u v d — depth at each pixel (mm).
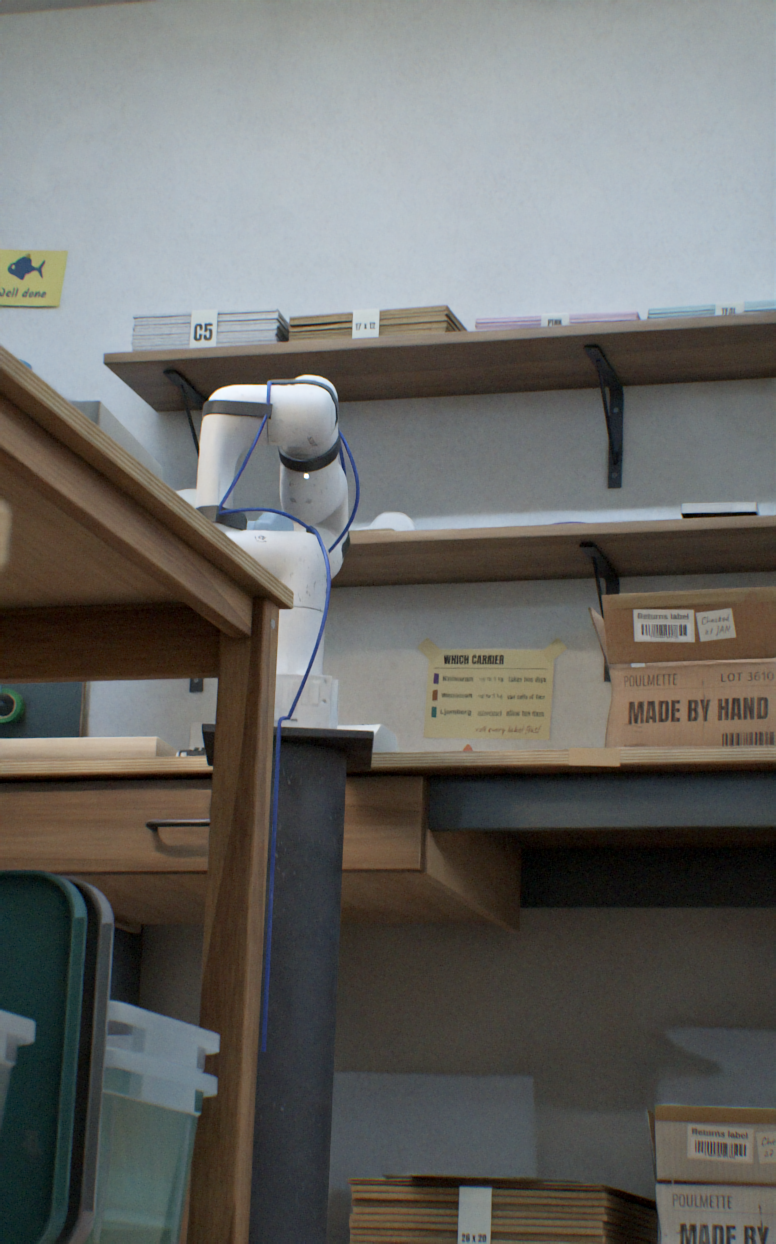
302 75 5021
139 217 5043
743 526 4337
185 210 5021
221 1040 2591
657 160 4797
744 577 4582
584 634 4633
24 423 2178
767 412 4638
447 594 4715
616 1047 4458
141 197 5052
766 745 3812
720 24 4825
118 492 2361
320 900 3644
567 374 4664
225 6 5096
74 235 5070
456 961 4561
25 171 5129
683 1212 3801
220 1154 2566
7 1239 2196
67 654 2739
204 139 5044
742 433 4641
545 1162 4446
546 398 4750
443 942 4574
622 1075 4445
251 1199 3538
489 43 4935
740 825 3841
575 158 4839
